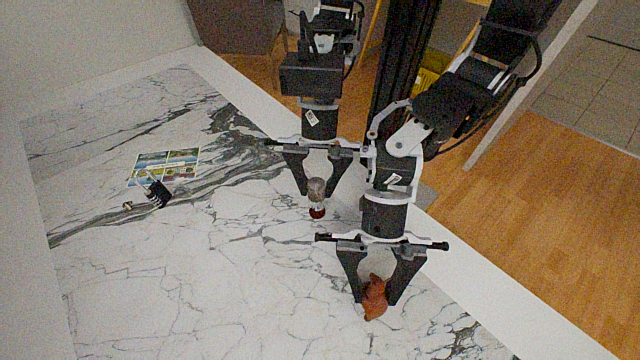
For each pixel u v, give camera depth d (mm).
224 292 412
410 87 514
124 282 421
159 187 489
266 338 373
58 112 700
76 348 365
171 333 376
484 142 1305
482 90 323
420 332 378
